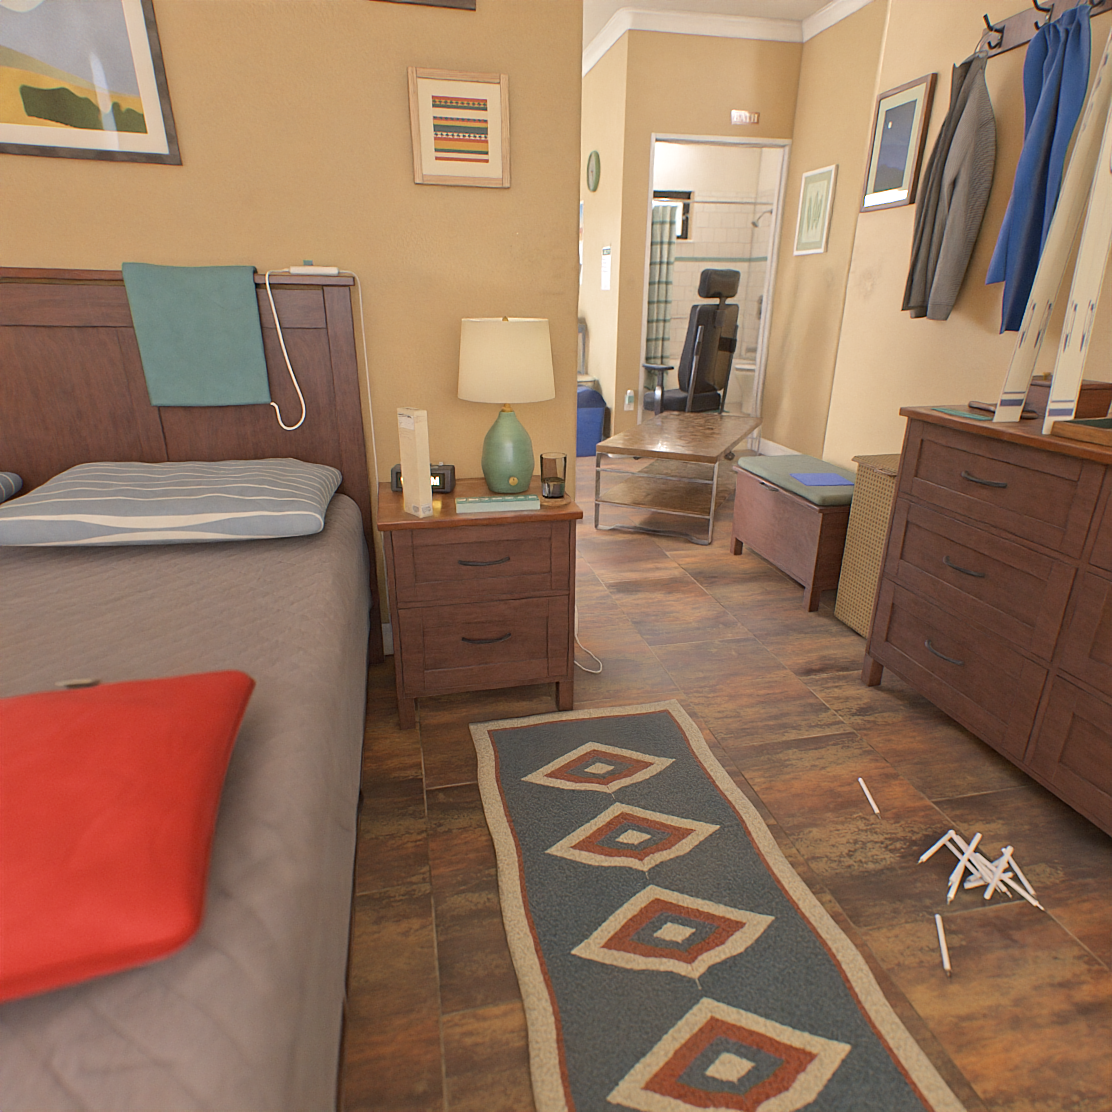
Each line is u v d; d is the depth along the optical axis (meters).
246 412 2.010
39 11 1.671
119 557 1.580
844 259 4.348
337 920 0.947
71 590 1.409
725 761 1.879
